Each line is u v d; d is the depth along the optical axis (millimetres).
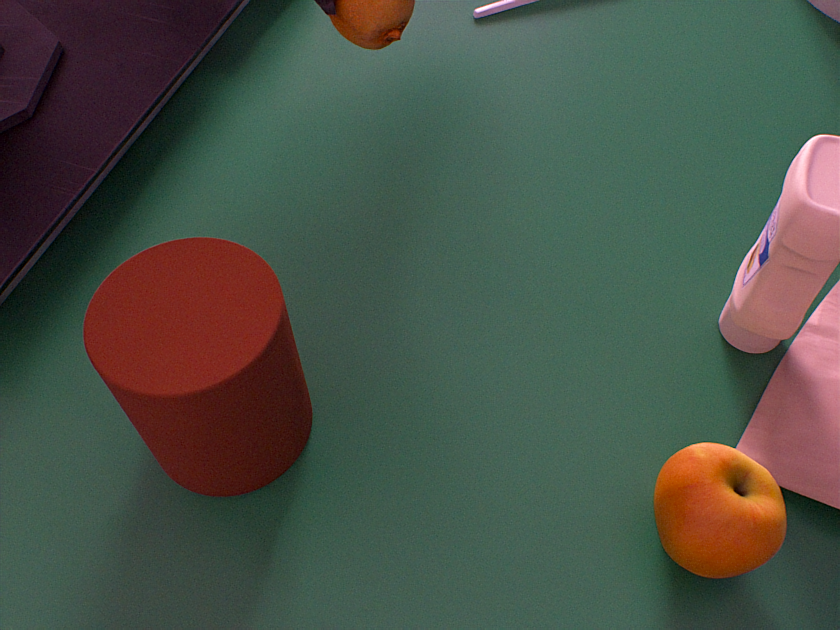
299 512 462
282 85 689
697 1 756
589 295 552
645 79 689
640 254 573
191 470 436
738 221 591
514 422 495
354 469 477
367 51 715
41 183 556
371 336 534
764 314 470
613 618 425
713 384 509
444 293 554
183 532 455
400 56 711
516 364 520
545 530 454
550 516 459
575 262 570
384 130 653
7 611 430
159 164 632
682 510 399
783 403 486
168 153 640
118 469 479
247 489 463
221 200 609
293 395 438
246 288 403
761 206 600
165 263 414
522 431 491
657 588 434
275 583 438
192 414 382
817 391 485
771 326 473
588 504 463
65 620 427
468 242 582
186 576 441
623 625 423
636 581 437
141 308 397
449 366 519
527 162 630
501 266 568
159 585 438
